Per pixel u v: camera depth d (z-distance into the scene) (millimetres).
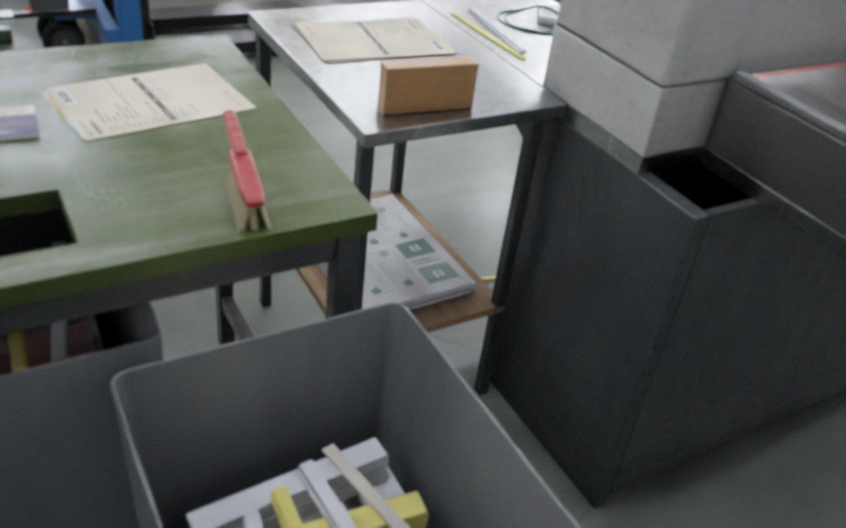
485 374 2273
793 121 1518
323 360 1448
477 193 3228
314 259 1376
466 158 3452
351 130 1631
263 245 1275
